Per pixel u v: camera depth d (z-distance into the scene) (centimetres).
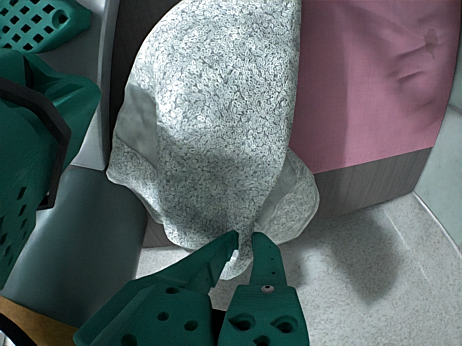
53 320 6.0
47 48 6.6
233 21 6.8
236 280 25.0
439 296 13.7
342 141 14.8
